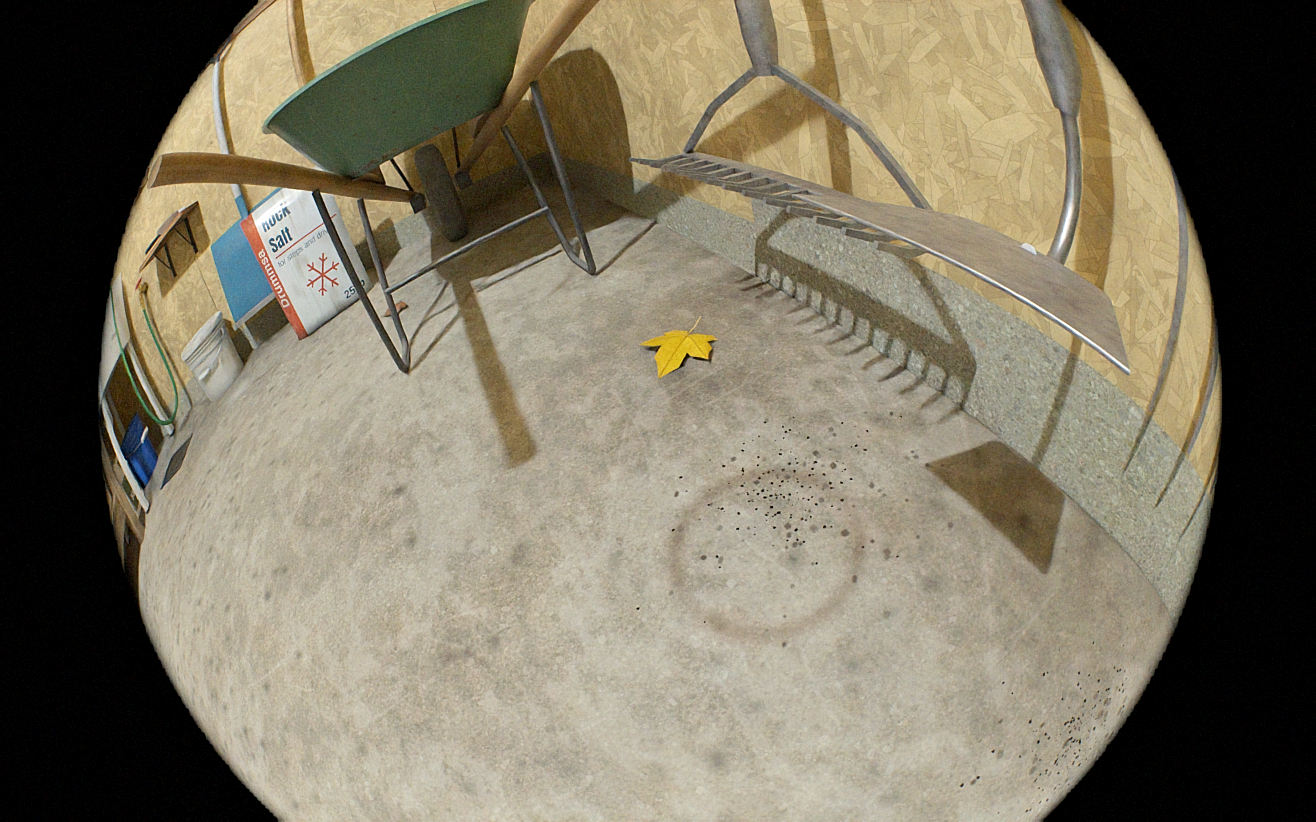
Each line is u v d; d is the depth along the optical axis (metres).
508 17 0.645
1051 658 0.280
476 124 0.953
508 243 1.268
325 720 0.378
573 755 0.346
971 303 0.444
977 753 0.251
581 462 0.608
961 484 0.450
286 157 1.187
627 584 0.471
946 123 0.353
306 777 0.306
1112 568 0.304
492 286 1.075
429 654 0.444
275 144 1.131
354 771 0.328
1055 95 0.149
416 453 0.699
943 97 0.336
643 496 0.549
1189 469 0.197
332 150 0.645
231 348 1.266
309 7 0.861
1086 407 0.339
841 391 0.592
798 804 0.275
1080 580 0.317
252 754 0.305
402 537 0.578
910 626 0.364
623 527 0.523
